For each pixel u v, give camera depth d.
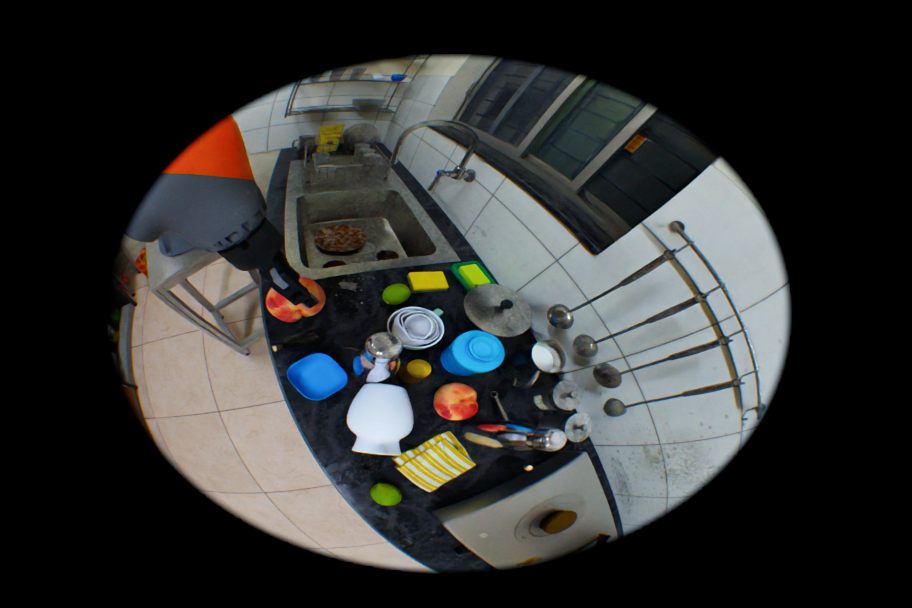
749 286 0.189
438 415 0.488
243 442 0.822
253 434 0.873
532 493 0.344
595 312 0.484
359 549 0.575
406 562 0.553
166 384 0.764
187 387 0.833
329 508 0.755
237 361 1.046
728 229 0.192
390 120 0.961
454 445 0.454
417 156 0.874
